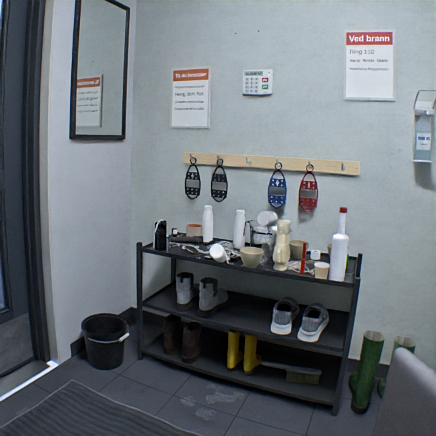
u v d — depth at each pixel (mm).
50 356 1712
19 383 1496
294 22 1679
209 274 1985
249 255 1497
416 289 1508
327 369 1621
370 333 1424
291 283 1782
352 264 1561
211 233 1905
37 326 1682
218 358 1745
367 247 1605
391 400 643
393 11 1468
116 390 1531
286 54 1711
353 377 1550
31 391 1455
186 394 1529
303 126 1704
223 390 1562
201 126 1931
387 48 1489
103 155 1935
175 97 1987
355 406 1357
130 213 2192
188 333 1677
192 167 1984
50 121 1585
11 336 1573
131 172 2167
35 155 1595
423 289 1493
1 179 1512
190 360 1685
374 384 1543
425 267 1487
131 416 1351
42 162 1607
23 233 1637
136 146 2138
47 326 1694
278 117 1755
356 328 1643
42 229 1641
